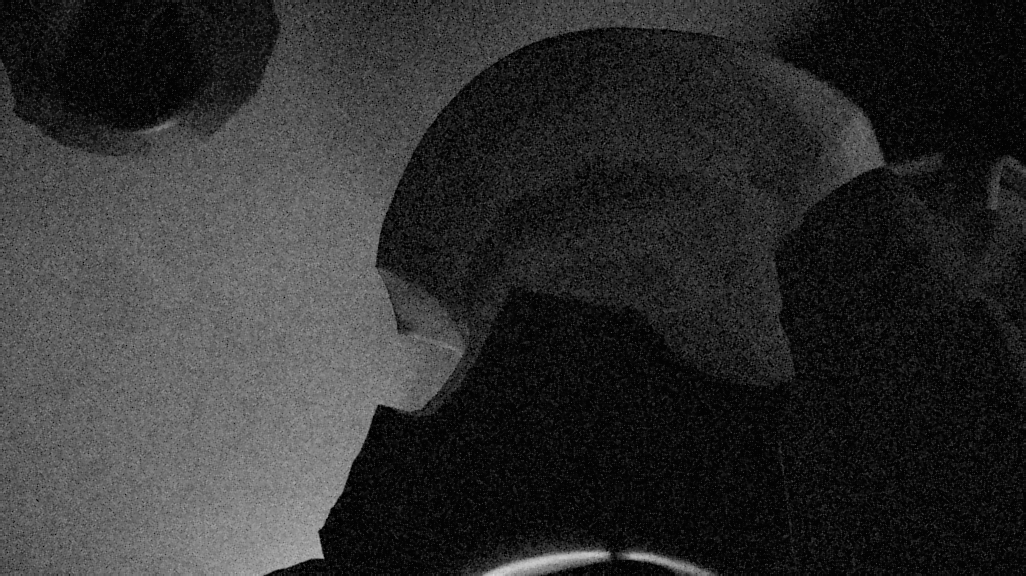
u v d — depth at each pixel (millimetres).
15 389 364
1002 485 60
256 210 341
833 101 131
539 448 94
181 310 358
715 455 93
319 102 322
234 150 326
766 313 119
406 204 145
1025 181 252
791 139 132
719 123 131
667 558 96
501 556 99
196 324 363
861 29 341
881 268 83
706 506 94
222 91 236
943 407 67
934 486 64
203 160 326
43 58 221
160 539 424
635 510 94
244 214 341
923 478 65
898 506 64
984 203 242
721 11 328
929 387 69
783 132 132
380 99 326
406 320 154
